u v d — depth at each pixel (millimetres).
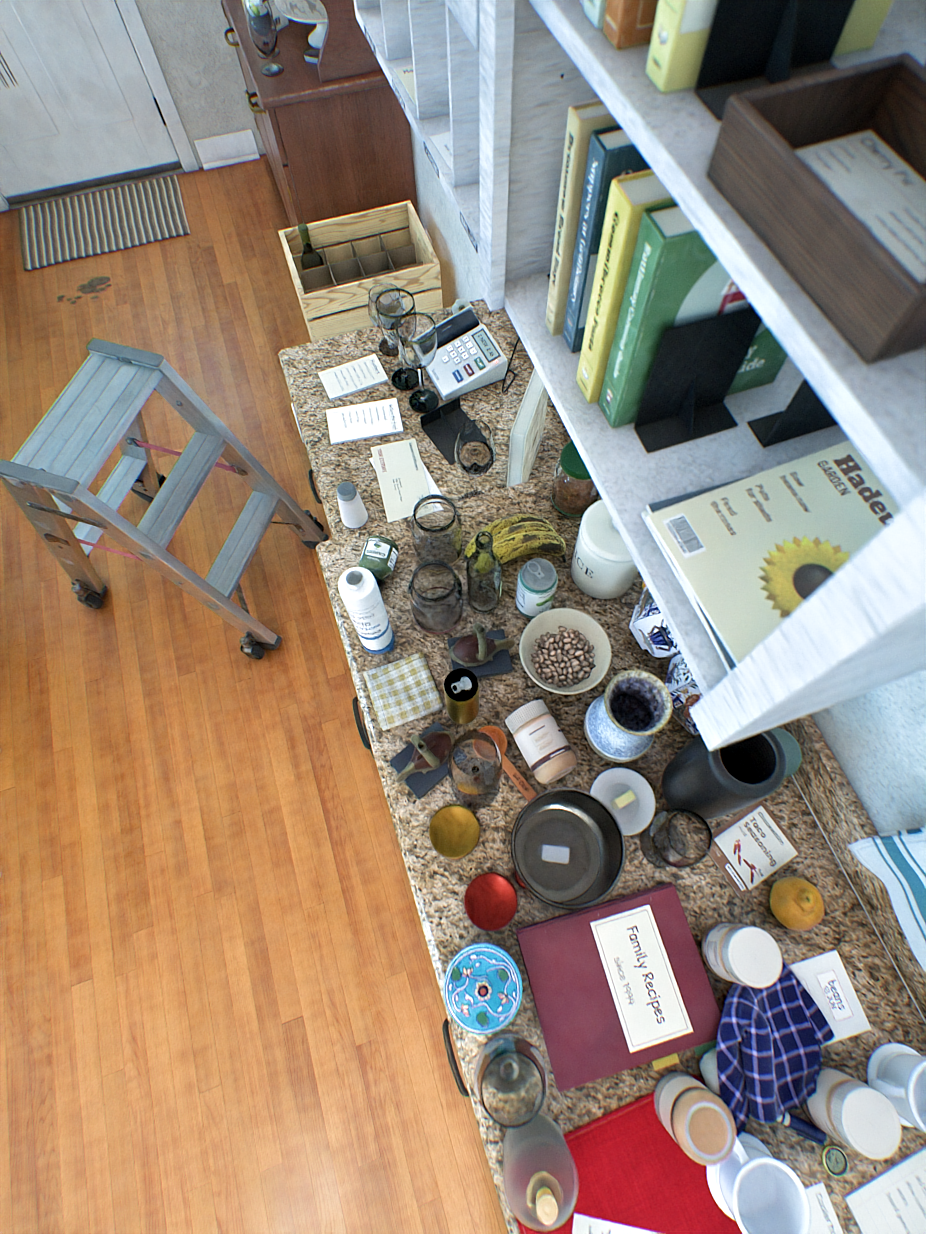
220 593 1813
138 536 1572
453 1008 796
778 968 799
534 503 1222
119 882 1802
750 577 598
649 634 1012
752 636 574
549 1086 846
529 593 1026
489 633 1100
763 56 441
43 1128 1573
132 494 2339
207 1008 1675
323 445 1475
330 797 1893
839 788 904
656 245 507
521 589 1037
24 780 1920
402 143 2101
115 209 2984
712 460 676
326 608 2146
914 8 491
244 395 2528
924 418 329
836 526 620
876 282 321
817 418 665
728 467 672
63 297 2756
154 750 1954
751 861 953
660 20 426
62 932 1751
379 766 1026
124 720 1994
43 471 1435
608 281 580
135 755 1949
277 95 1870
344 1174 1532
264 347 2632
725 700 507
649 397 652
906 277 307
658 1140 818
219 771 1927
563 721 1048
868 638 333
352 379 1547
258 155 3136
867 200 385
